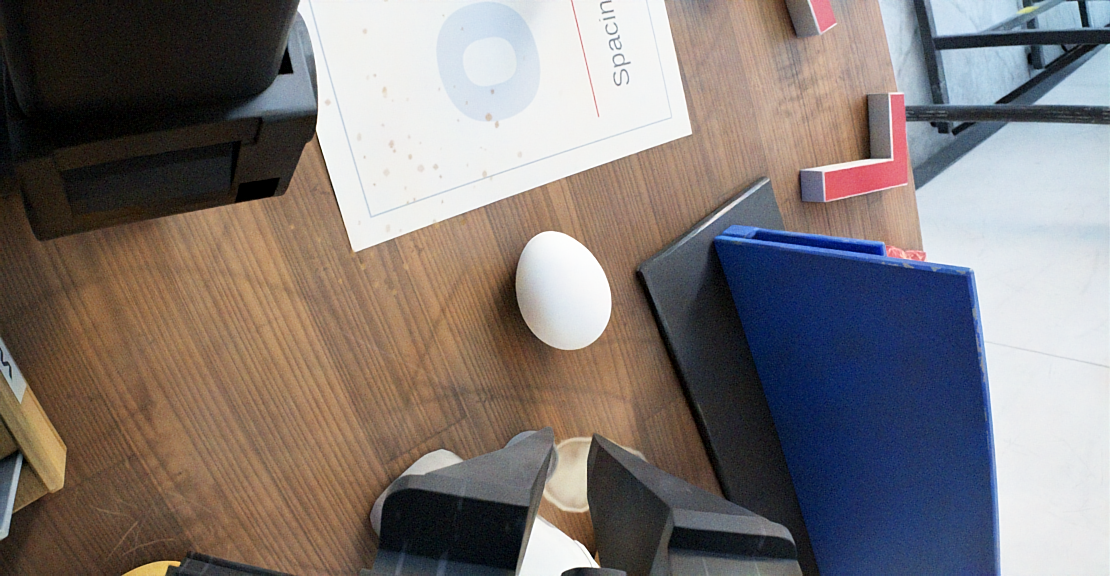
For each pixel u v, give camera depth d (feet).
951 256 5.040
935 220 5.681
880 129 1.625
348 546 1.099
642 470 0.608
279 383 1.014
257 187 0.633
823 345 1.287
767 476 1.570
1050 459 2.945
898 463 1.285
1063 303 3.996
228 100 0.443
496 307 1.187
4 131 0.443
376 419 1.100
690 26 1.326
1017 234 4.991
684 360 1.385
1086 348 3.533
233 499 0.995
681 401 1.432
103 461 0.890
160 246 0.905
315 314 1.031
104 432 0.888
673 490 0.554
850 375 1.270
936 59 6.585
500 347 1.200
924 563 1.371
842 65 1.575
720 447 1.473
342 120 1.013
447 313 1.142
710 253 1.385
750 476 1.538
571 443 1.302
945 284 0.996
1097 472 2.740
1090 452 2.865
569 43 1.192
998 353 3.816
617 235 1.296
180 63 0.383
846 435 1.369
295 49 0.473
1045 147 6.344
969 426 1.093
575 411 1.298
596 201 1.263
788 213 1.530
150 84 0.390
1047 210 5.165
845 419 1.346
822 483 1.522
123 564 0.914
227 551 0.996
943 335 1.047
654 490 0.545
